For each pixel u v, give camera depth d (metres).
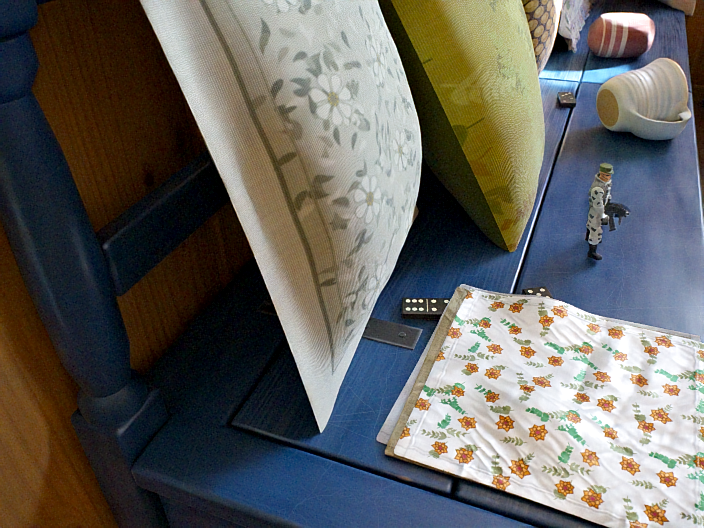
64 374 0.466
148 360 0.561
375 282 0.478
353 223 0.433
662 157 0.820
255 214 0.396
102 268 0.390
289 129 0.387
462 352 0.526
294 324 0.436
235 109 0.368
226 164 0.371
